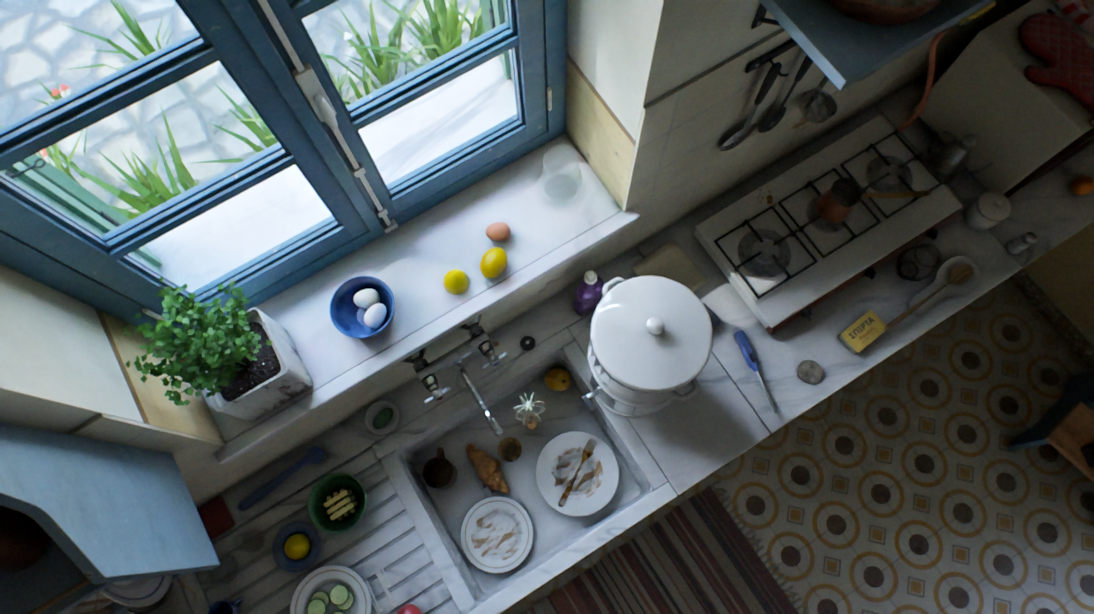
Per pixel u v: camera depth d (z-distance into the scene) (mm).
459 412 1741
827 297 1743
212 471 1509
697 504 2447
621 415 1694
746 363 1731
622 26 1083
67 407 979
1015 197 1843
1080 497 2414
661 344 1288
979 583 2341
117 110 899
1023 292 2638
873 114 1936
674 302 1320
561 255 1529
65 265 1090
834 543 2396
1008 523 2396
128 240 1129
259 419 1439
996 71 1624
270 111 1048
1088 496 2414
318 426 1649
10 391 874
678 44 1061
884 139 1822
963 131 1799
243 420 1440
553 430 1865
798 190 1785
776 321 1694
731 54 1192
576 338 1767
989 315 2626
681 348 1291
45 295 1082
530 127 1513
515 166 1601
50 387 956
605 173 1527
